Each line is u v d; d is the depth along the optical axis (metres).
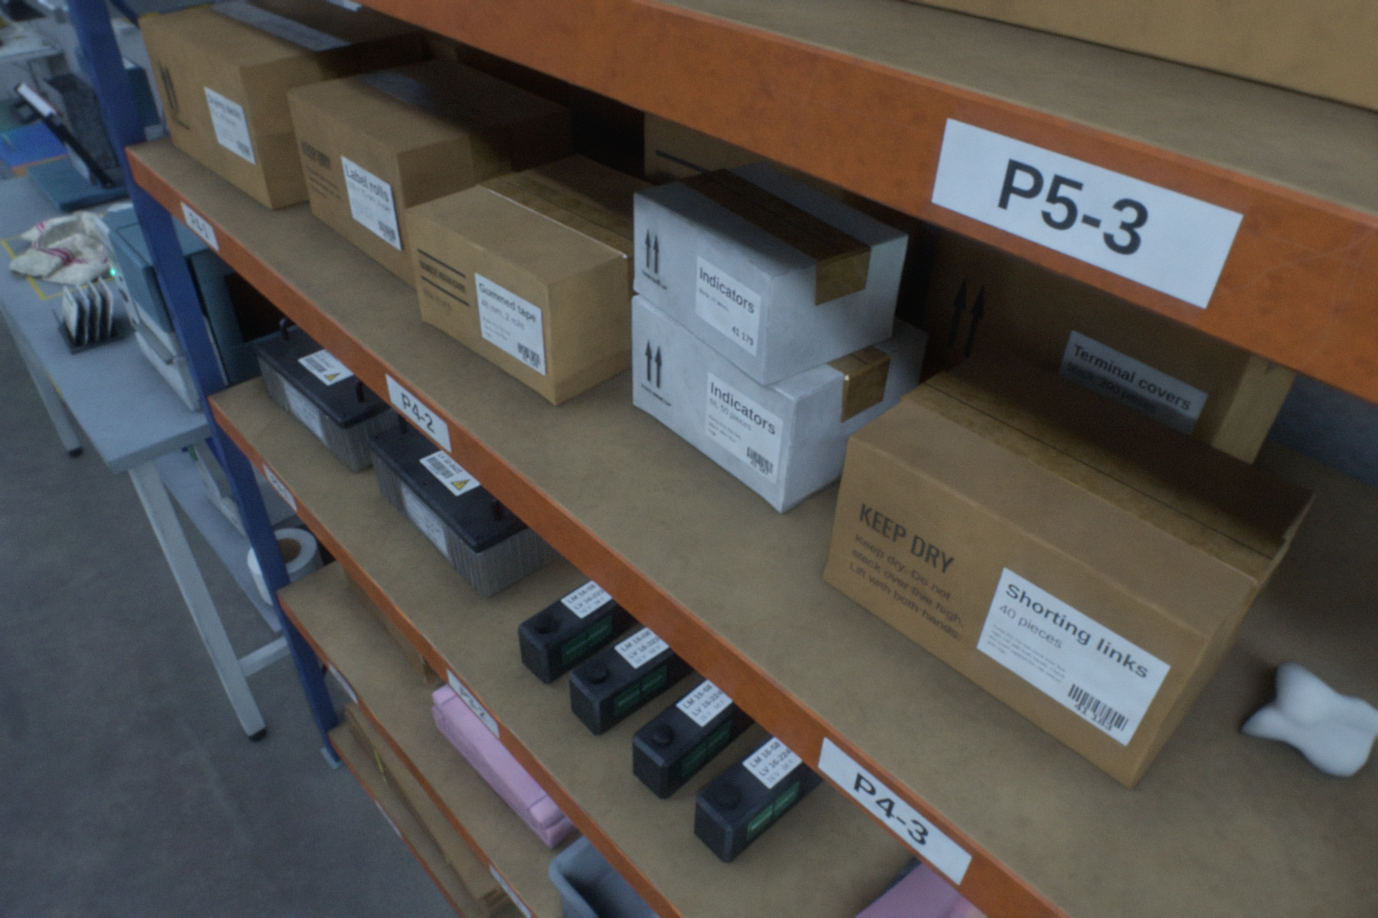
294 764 2.049
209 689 2.199
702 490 0.678
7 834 1.881
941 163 0.320
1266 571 0.457
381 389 0.831
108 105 1.157
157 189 1.146
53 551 2.541
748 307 0.587
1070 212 0.293
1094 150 0.279
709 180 0.674
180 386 1.613
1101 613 0.459
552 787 0.947
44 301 1.934
